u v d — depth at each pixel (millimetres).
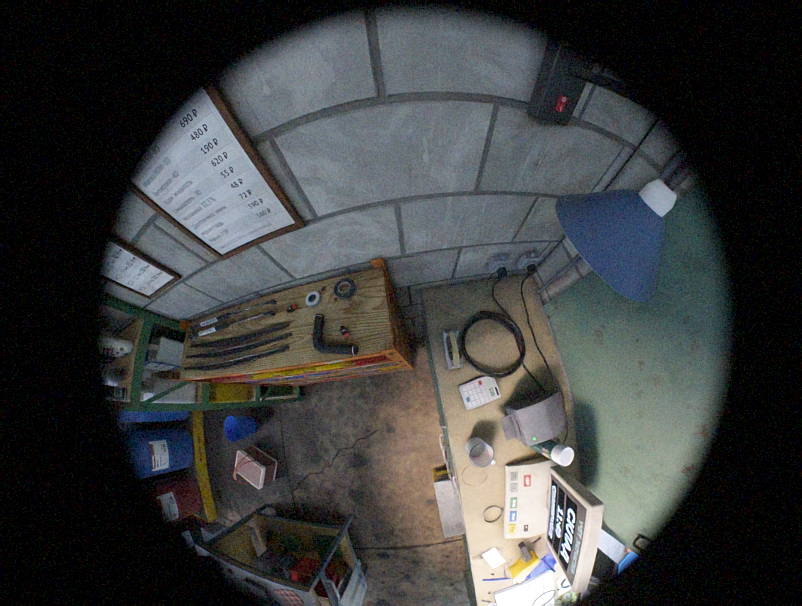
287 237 370
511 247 576
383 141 228
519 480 476
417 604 733
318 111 157
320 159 231
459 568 912
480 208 402
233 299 529
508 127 210
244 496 1134
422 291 768
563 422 457
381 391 1539
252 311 532
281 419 1457
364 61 107
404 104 174
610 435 381
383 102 169
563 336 613
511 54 95
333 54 89
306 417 1468
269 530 868
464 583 830
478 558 392
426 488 1242
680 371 188
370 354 471
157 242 198
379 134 215
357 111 173
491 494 493
